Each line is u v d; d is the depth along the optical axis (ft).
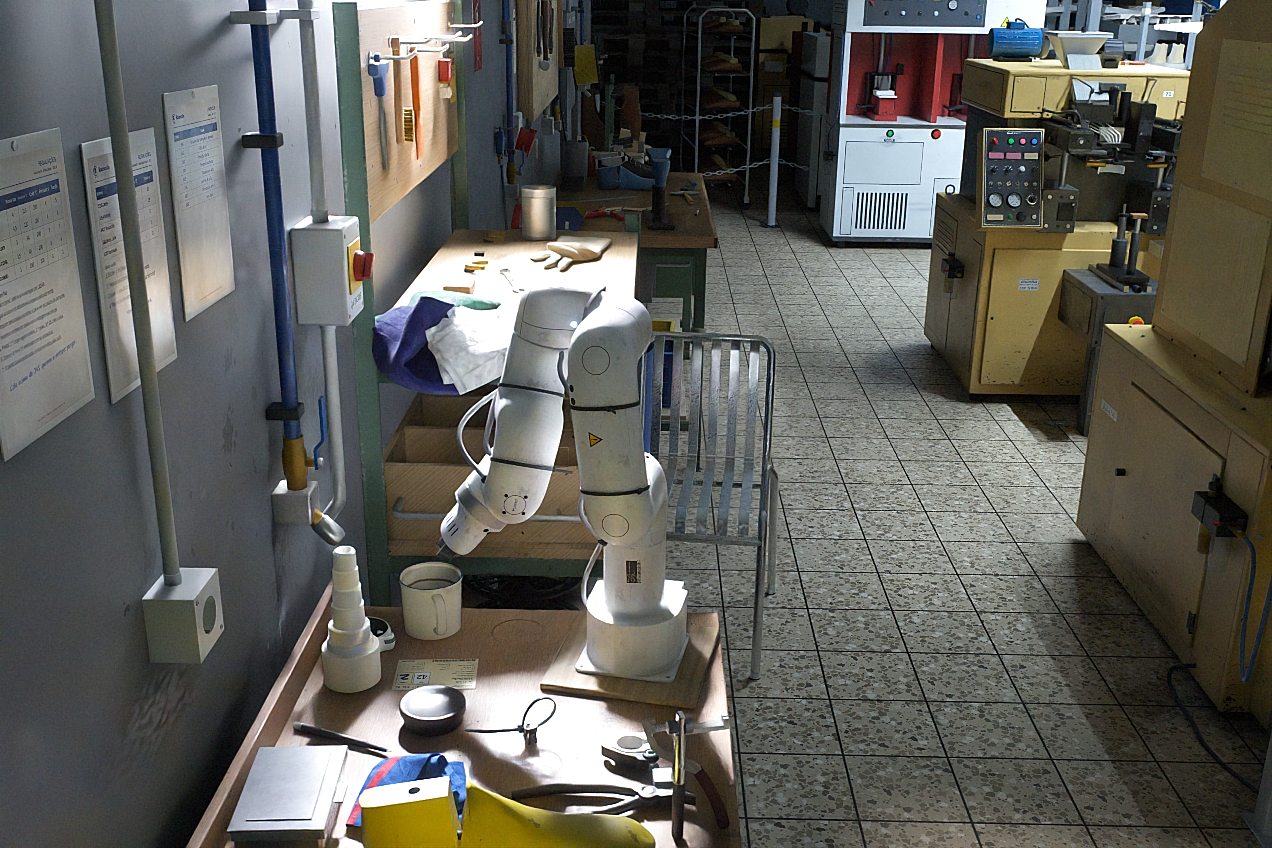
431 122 7.876
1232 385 11.160
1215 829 9.117
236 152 4.806
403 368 5.939
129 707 3.893
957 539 13.833
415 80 7.083
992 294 17.680
